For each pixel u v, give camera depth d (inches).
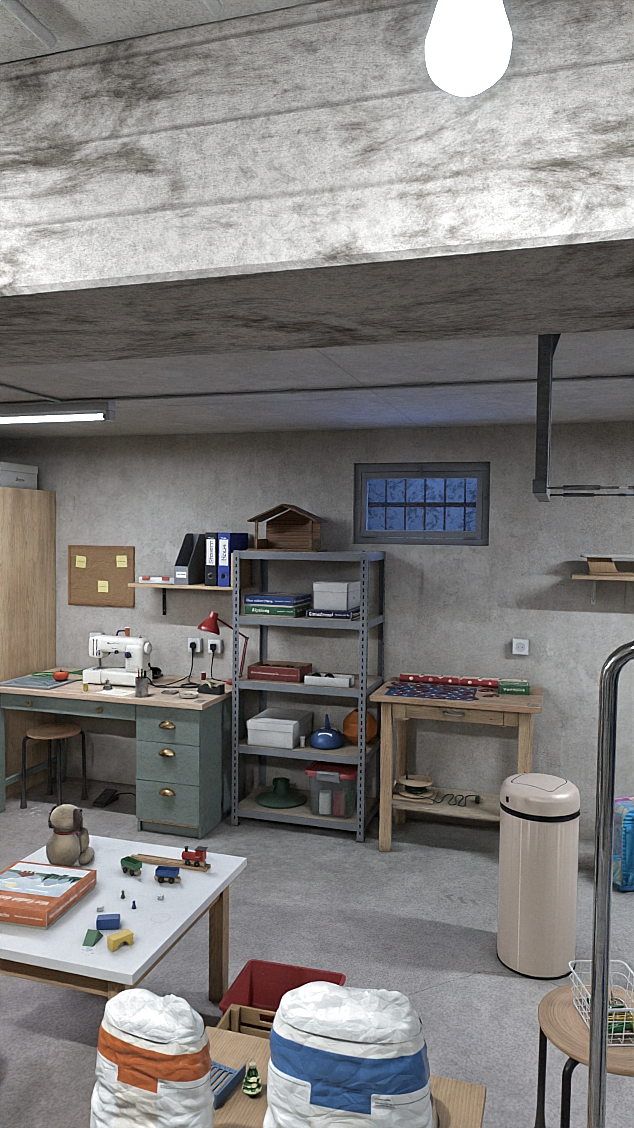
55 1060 98.45
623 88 31.51
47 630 206.39
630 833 145.75
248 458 191.77
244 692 190.62
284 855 161.41
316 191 35.43
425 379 122.66
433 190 33.89
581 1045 75.31
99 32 37.80
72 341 50.70
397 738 178.74
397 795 169.40
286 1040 44.68
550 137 32.40
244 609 193.70
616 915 137.66
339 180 35.10
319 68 35.16
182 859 109.46
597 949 44.11
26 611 198.09
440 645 179.71
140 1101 47.51
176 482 197.78
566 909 117.75
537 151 32.57
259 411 157.72
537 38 32.39
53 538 207.84
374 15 34.34
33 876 100.81
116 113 38.23
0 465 190.68
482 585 176.36
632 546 166.75
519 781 121.35
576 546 170.09
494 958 123.28
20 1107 90.40
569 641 171.32
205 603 196.77
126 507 202.27
